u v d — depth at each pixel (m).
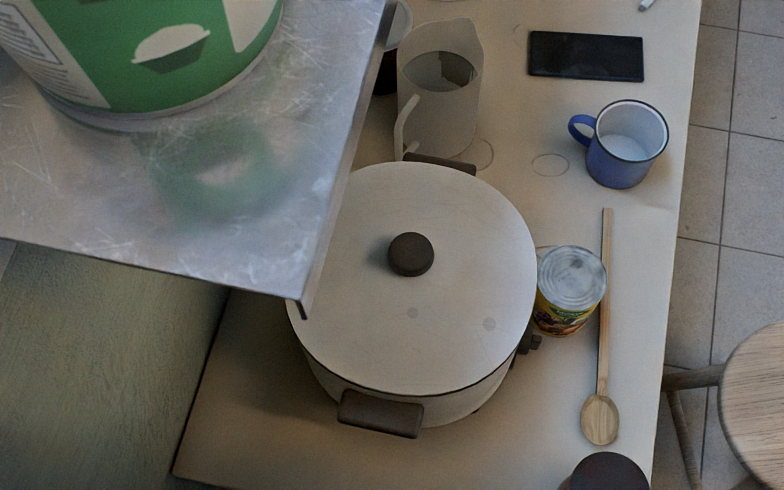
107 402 0.713
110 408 0.722
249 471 0.907
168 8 0.305
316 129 0.370
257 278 0.343
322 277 0.775
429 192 0.809
